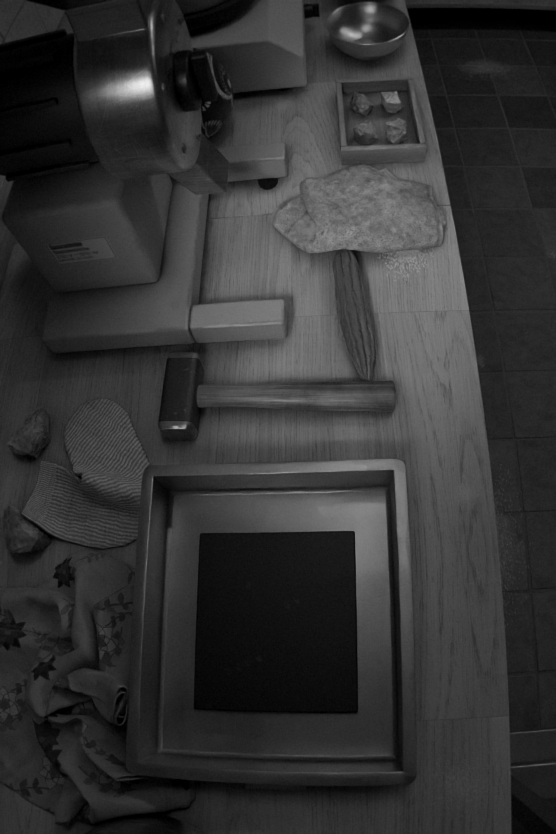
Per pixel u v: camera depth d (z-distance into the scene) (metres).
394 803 0.507
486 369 1.631
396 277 0.719
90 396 0.707
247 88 0.857
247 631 0.565
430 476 0.623
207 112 0.764
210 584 0.586
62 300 0.705
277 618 0.566
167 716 0.550
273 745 0.530
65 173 0.582
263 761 0.516
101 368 0.720
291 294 0.726
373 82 0.827
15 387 0.726
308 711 0.530
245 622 0.568
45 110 0.474
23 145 0.501
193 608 0.588
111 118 0.460
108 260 0.646
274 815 0.515
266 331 0.672
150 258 0.658
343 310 0.670
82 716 0.541
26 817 0.533
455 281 0.708
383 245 0.705
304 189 0.736
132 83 0.441
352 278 0.683
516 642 1.357
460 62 2.140
